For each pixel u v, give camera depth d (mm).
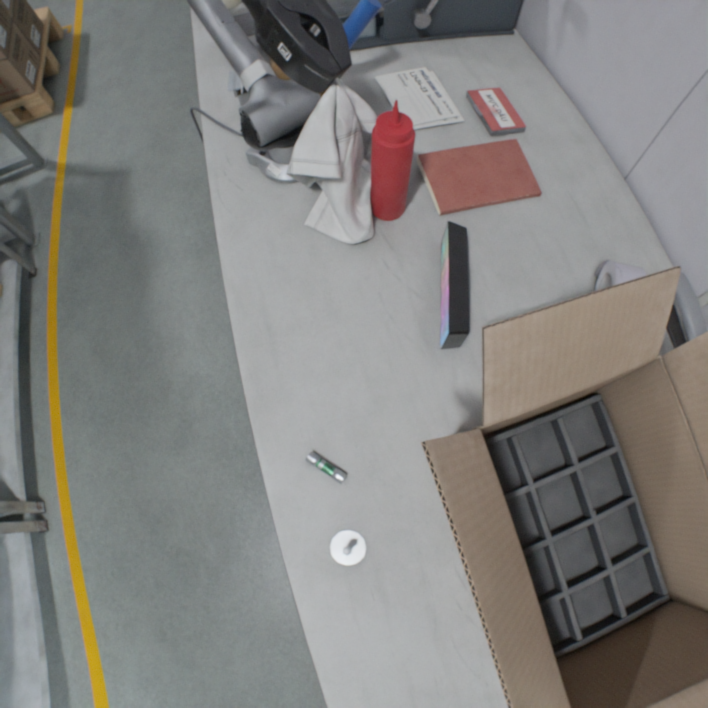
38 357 1430
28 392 1389
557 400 380
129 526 1251
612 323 338
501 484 497
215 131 702
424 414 549
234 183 664
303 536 506
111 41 2014
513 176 643
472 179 640
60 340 1448
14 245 1591
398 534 505
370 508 515
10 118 1775
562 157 676
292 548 502
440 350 574
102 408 1369
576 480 481
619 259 614
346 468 530
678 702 288
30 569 1100
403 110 700
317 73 430
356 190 622
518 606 286
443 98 710
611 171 669
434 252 618
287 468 531
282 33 399
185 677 1106
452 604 477
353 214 598
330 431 544
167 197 1625
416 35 767
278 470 531
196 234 1565
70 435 1341
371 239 626
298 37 395
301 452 537
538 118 705
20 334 1460
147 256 1543
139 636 1142
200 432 1343
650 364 405
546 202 646
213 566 1217
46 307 1492
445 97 711
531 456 506
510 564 304
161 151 1706
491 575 272
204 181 1642
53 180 1692
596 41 608
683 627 369
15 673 1000
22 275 1542
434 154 648
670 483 407
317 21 399
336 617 475
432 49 767
